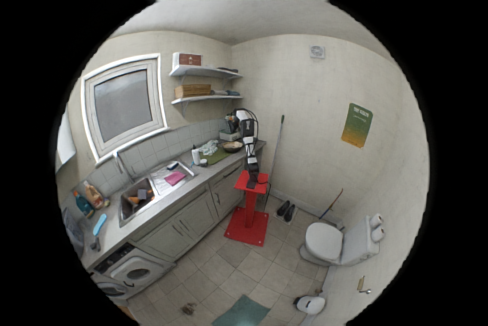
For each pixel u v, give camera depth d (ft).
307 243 2.328
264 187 2.572
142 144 2.322
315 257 2.224
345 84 1.643
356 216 2.539
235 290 2.087
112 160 1.576
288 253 3.186
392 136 1.037
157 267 1.653
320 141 3.167
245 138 2.467
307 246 2.389
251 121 2.375
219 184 3.189
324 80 2.040
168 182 2.314
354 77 1.276
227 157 3.375
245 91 3.972
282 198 5.500
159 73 1.787
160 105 2.542
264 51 2.501
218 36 2.007
